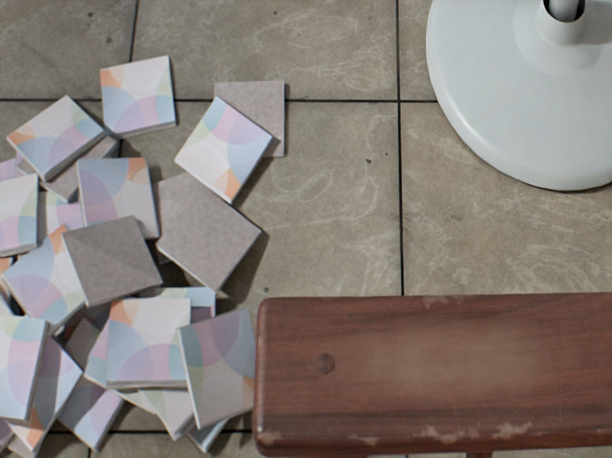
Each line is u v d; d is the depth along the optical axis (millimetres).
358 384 747
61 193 1417
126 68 1565
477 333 777
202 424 1301
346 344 759
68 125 1483
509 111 1582
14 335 1300
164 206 1473
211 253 1429
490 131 1569
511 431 749
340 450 737
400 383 751
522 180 1562
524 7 1653
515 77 1603
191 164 1502
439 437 742
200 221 1453
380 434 735
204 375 1318
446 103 1593
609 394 769
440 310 781
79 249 1361
